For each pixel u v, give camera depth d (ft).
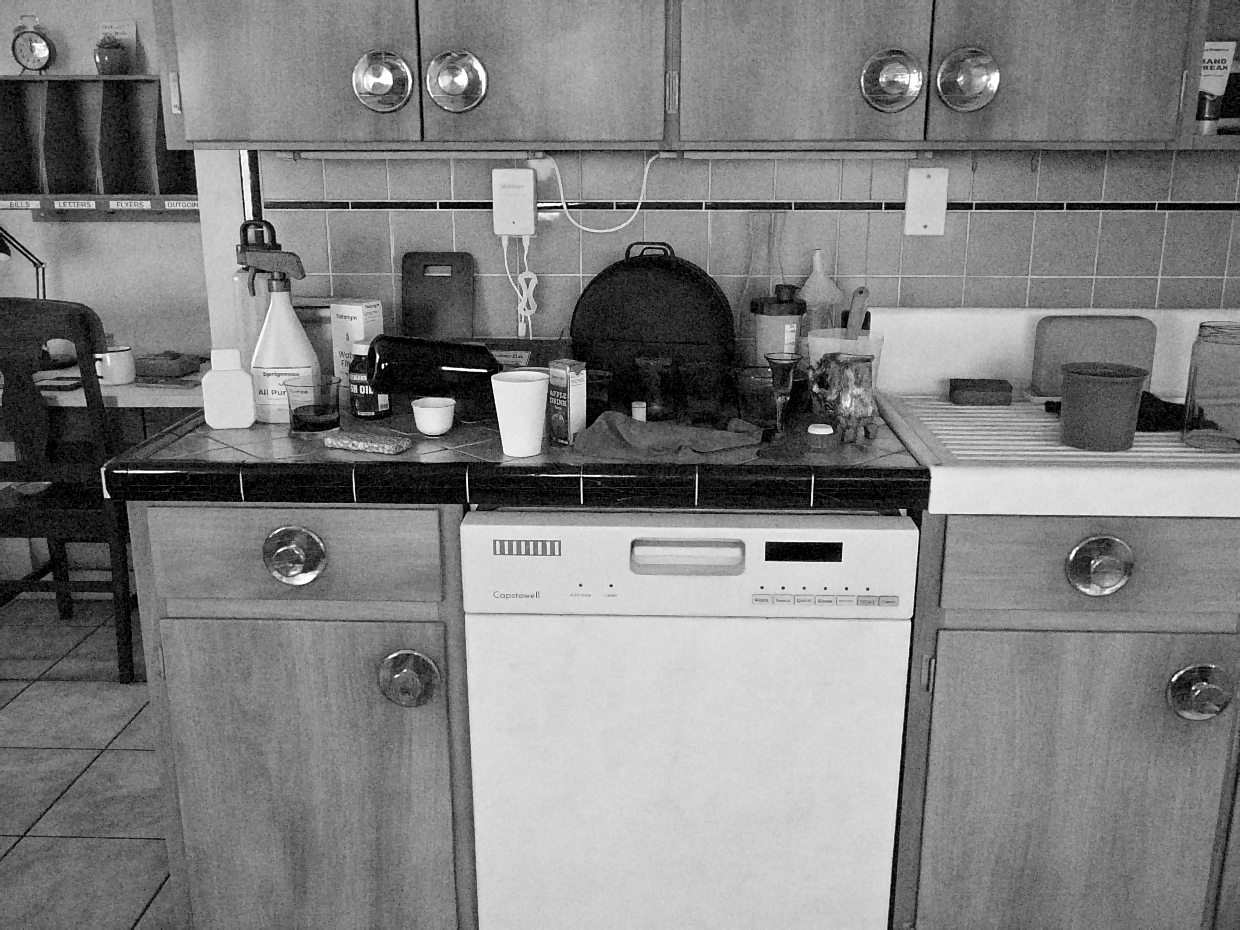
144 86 10.241
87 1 10.098
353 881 5.635
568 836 5.377
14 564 11.469
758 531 4.884
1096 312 6.476
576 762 5.259
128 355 9.748
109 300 10.788
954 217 6.461
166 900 6.921
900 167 6.402
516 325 6.712
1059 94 5.339
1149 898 5.498
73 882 7.091
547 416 5.568
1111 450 5.316
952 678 5.238
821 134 5.424
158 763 5.542
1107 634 5.157
